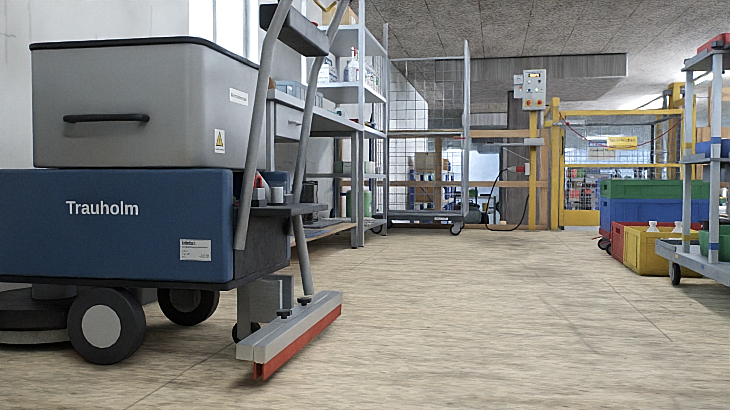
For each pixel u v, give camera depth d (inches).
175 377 59.72
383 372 61.42
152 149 61.57
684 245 104.09
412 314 88.10
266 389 56.35
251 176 61.15
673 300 98.91
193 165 61.07
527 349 69.94
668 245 109.82
